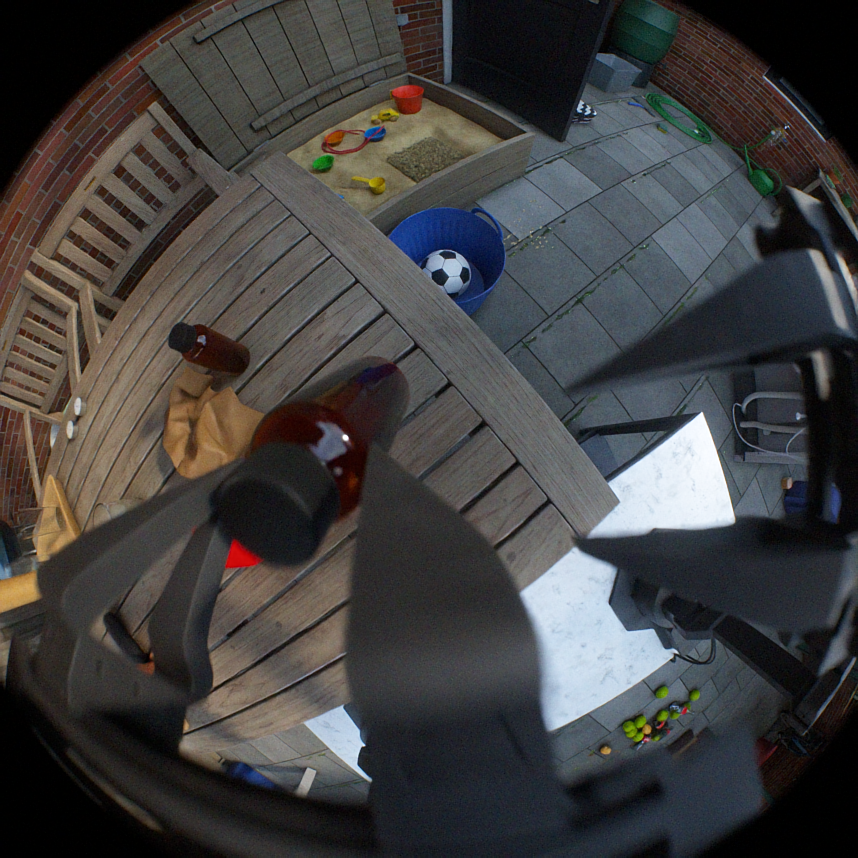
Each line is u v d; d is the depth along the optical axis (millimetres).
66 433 397
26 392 490
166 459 388
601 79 1056
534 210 1135
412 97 891
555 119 1017
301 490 73
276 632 379
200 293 394
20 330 499
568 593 496
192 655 56
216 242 396
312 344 387
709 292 1110
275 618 379
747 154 1027
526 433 378
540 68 761
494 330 1125
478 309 1128
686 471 496
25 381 465
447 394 381
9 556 432
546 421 378
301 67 624
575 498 375
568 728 1073
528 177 1140
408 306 385
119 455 400
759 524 67
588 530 373
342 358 385
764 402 892
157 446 389
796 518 58
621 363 62
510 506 377
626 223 1126
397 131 1011
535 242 1131
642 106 1133
